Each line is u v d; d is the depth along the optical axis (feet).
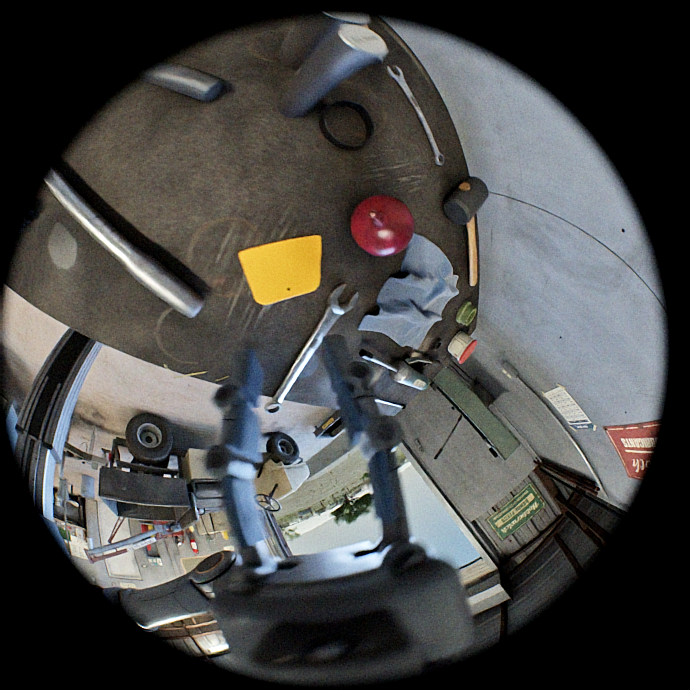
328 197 0.577
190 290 0.506
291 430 7.814
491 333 2.330
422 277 1.028
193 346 0.684
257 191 0.456
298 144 0.389
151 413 3.605
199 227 0.437
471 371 4.827
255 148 0.345
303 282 0.768
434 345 1.886
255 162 0.382
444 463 6.073
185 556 6.021
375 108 0.332
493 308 1.851
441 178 0.672
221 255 0.540
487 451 5.167
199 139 0.233
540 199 0.416
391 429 0.221
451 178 0.687
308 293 0.826
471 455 5.522
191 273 0.516
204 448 5.710
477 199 0.653
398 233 0.572
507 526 3.212
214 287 0.597
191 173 0.303
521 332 1.587
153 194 0.272
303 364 1.070
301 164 0.449
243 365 0.304
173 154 0.222
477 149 0.494
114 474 1.656
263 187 0.456
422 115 0.363
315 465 13.957
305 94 0.180
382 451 0.206
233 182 0.397
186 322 0.609
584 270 0.397
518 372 2.206
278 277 0.699
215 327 0.695
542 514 2.364
